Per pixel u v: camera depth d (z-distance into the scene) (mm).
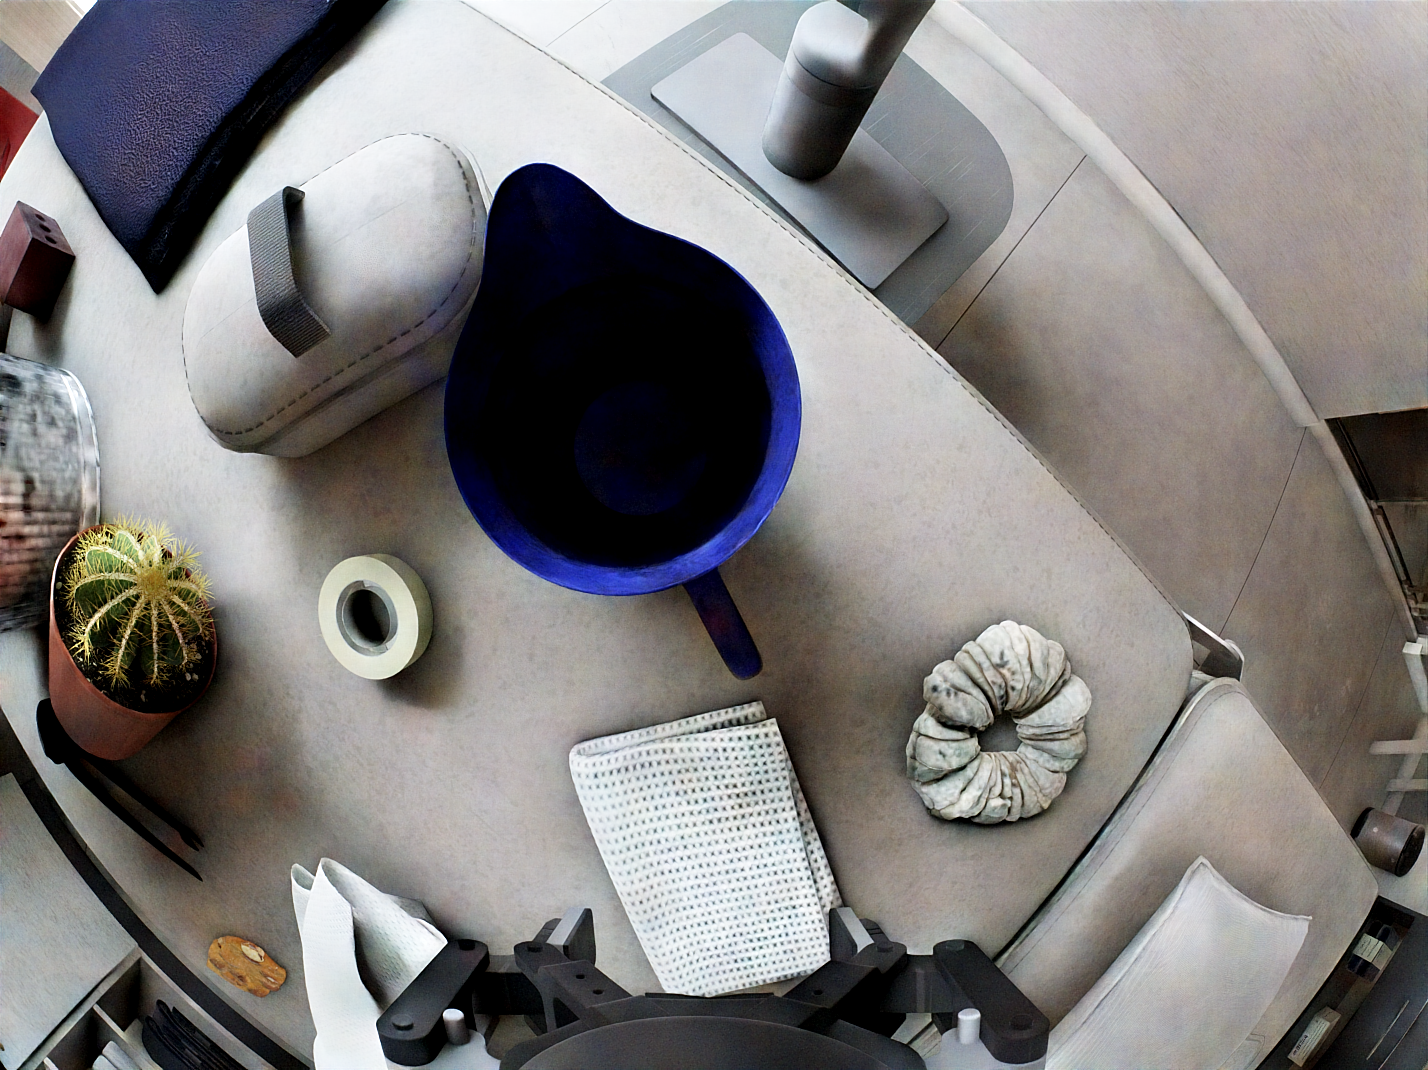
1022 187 1034
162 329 198
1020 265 1025
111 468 187
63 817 475
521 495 210
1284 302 992
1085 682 320
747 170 601
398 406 239
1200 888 294
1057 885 358
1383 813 1307
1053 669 287
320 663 226
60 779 152
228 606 212
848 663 286
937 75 1002
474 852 241
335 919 157
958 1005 107
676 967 238
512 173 136
